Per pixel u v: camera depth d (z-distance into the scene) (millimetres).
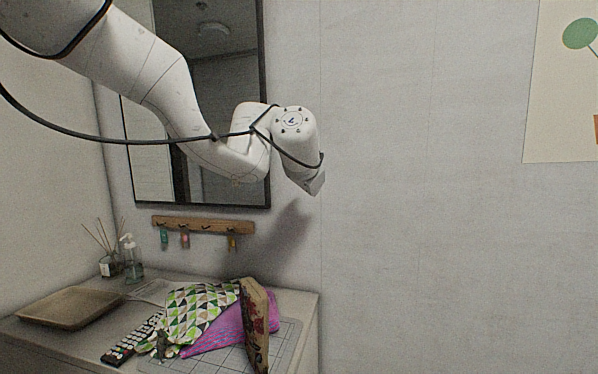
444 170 555
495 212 540
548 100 479
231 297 609
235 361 473
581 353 540
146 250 882
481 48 496
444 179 558
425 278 610
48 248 713
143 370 458
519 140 505
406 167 578
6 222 628
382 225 618
